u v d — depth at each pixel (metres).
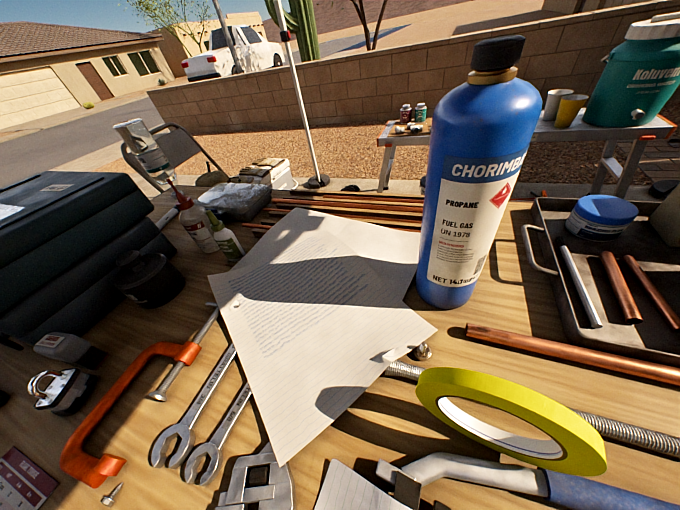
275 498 0.201
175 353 0.315
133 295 0.374
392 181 2.063
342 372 0.269
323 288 0.354
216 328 0.351
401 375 0.256
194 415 0.262
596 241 0.346
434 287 0.289
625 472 0.189
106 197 0.383
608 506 0.166
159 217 0.641
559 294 0.289
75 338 0.310
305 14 4.465
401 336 0.289
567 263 0.323
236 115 4.106
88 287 0.381
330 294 0.347
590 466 0.146
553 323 0.279
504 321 0.290
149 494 0.227
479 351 0.270
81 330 0.379
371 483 0.194
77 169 4.106
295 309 0.341
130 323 0.386
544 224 0.361
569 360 0.250
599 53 2.274
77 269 0.365
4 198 0.409
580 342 0.247
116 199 0.395
